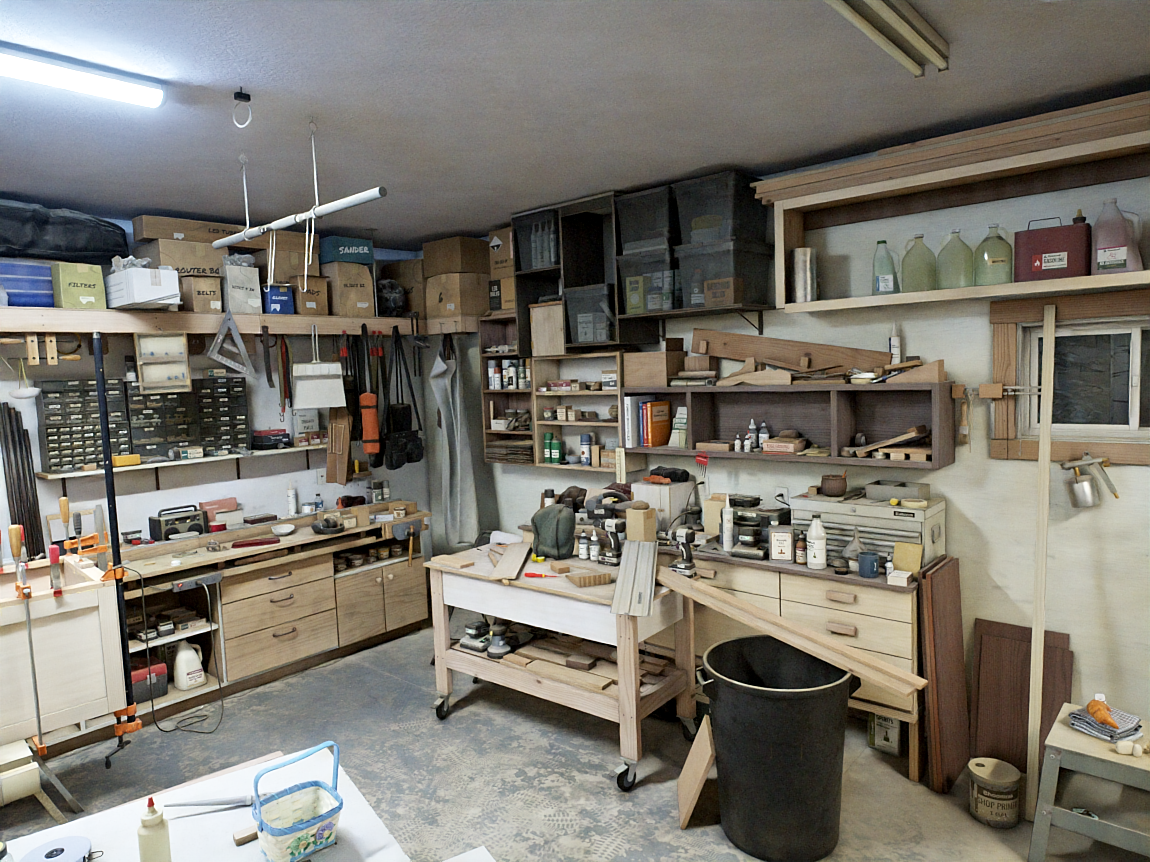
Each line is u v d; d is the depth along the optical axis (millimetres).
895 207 3528
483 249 5254
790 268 3738
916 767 3242
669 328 4451
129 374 4383
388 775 3473
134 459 4276
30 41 2107
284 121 2842
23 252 3711
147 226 4110
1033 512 3278
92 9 1942
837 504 3517
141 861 1654
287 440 5047
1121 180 2970
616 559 3781
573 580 3506
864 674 2715
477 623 4026
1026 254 2981
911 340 3552
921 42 2181
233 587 4325
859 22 2024
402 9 2008
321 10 1996
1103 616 3141
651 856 2827
